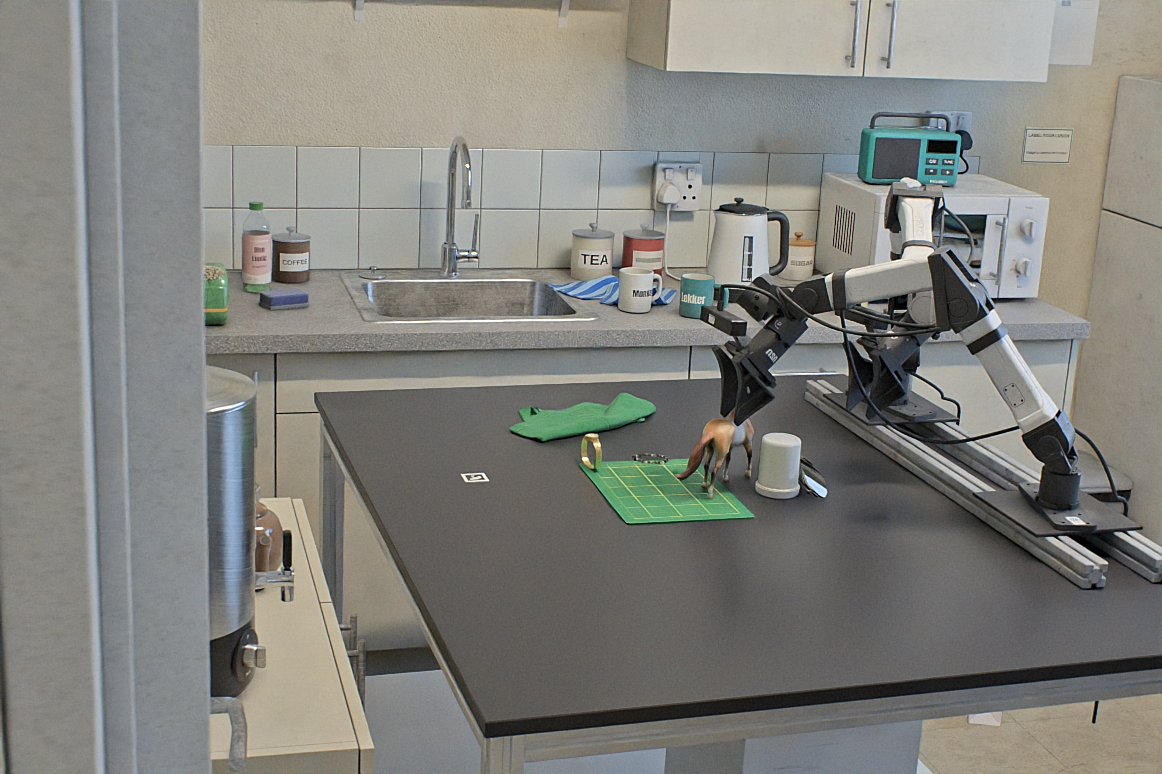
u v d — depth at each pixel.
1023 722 3.916
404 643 3.781
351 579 3.704
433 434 3.040
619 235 4.268
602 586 2.392
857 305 2.849
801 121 4.313
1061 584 2.489
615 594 2.367
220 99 3.916
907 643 2.254
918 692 2.153
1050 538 2.563
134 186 0.675
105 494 0.630
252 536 2.107
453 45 4.023
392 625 3.761
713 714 2.067
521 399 3.288
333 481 3.280
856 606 2.369
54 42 0.505
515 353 3.655
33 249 0.521
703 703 2.058
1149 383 4.397
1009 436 4.048
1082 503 2.712
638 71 4.162
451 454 2.935
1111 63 4.500
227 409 1.994
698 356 3.772
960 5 3.983
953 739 3.816
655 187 4.225
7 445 0.536
